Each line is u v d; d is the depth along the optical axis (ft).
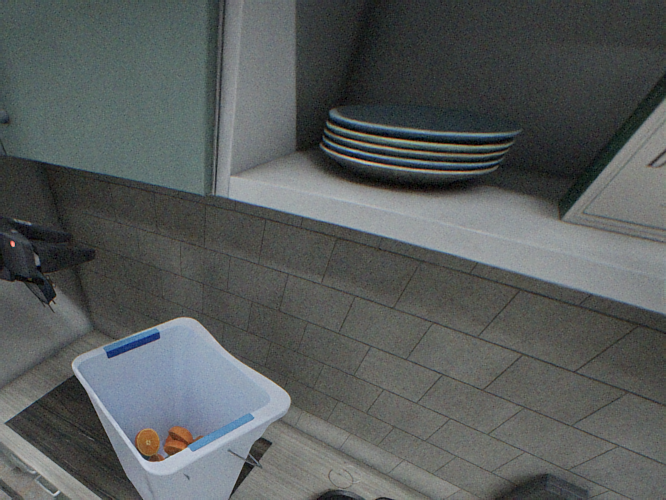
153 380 1.984
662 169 0.609
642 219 0.667
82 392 3.061
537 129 0.976
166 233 2.152
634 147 0.610
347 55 1.047
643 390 1.253
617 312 1.150
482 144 0.768
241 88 0.772
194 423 2.305
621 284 0.610
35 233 1.263
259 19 0.701
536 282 1.233
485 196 0.842
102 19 0.773
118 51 0.805
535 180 0.959
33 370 3.270
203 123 0.815
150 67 0.790
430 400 1.866
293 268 1.807
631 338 1.173
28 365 3.247
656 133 0.585
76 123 1.028
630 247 0.654
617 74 0.830
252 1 0.662
